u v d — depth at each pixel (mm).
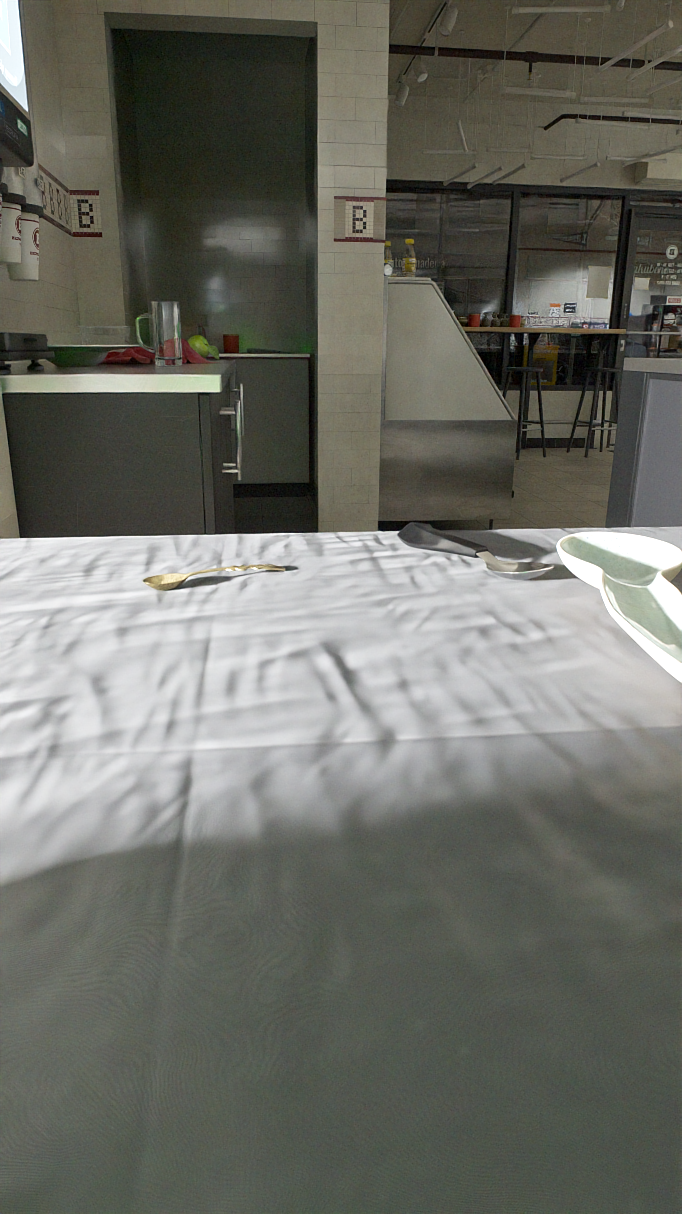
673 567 506
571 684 394
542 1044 189
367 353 3096
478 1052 187
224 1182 157
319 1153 163
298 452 4887
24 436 1266
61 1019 195
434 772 312
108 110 2723
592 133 6738
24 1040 189
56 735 339
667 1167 160
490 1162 161
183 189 4764
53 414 1261
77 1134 166
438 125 6583
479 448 3882
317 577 572
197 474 1319
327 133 2827
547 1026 194
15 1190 154
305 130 4694
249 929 227
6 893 240
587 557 568
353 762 319
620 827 276
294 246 4942
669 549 548
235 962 214
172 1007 199
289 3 2680
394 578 571
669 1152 163
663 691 386
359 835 271
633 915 233
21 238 1742
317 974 211
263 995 203
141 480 1311
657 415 2303
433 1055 186
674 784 304
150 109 4604
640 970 212
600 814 284
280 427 4824
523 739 338
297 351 5152
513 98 6519
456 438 3852
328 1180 157
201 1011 198
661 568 545
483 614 496
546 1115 171
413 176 6690
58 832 271
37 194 1737
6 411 1251
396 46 4901
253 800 292
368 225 2941
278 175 4799
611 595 472
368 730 345
